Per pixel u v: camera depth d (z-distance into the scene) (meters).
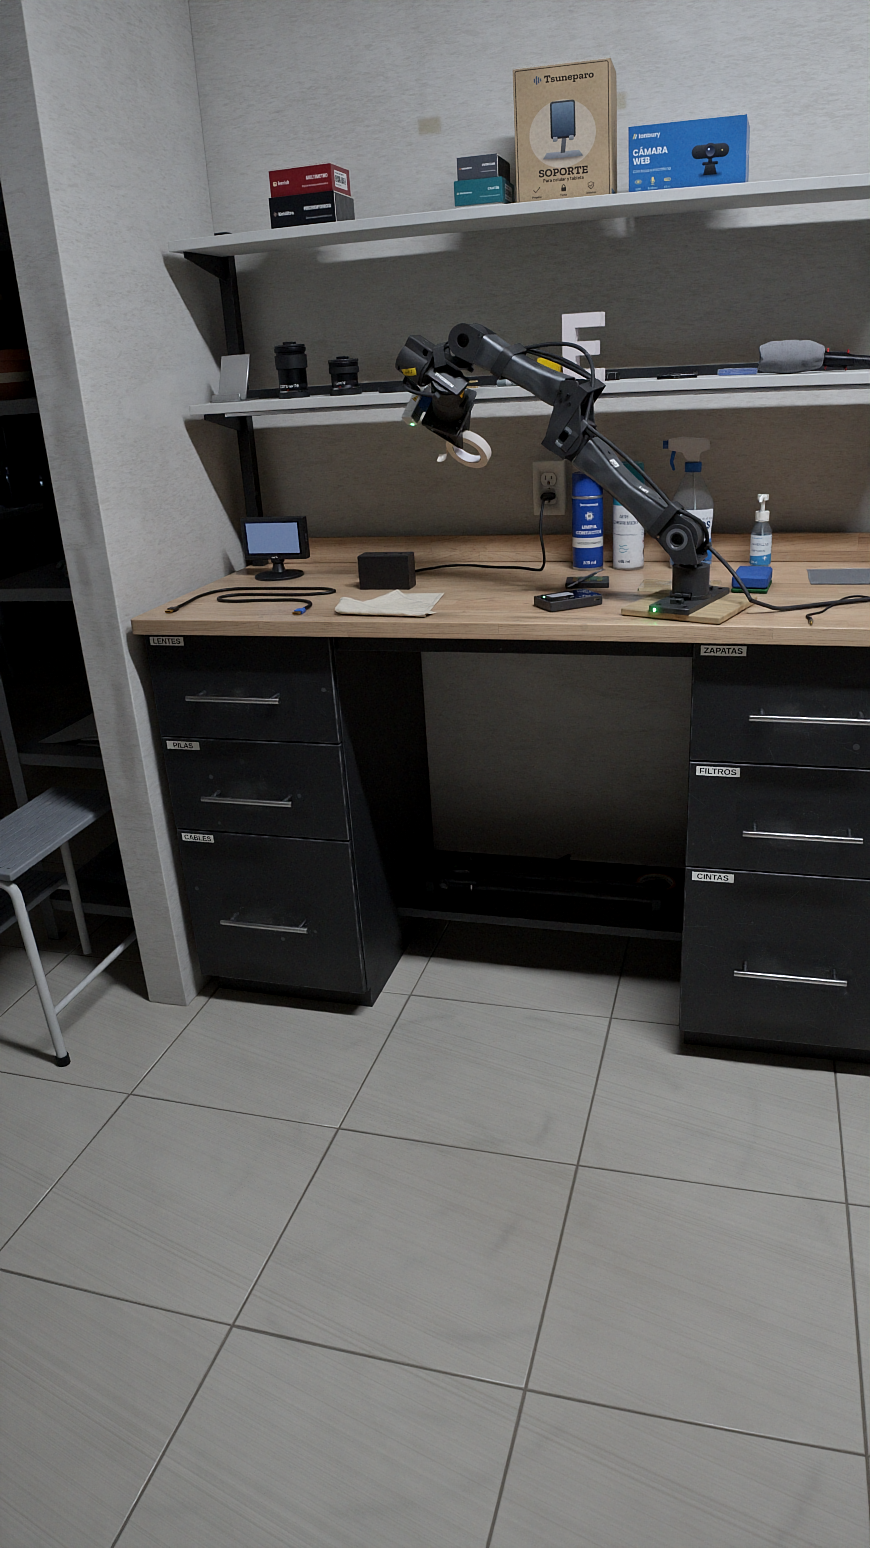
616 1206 1.723
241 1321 1.550
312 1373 1.461
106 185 1.880
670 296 2.065
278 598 2.075
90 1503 1.293
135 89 1.944
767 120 1.901
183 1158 1.890
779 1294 1.535
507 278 2.137
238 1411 1.409
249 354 2.192
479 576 2.192
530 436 2.247
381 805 2.265
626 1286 1.570
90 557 1.979
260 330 2.322
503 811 2.611
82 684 4.923
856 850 1.804
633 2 1.886
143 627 2.005
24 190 1.741
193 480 2.254
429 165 2.095
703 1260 1.606
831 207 1.926
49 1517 1.276
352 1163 1.856
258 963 2.279
